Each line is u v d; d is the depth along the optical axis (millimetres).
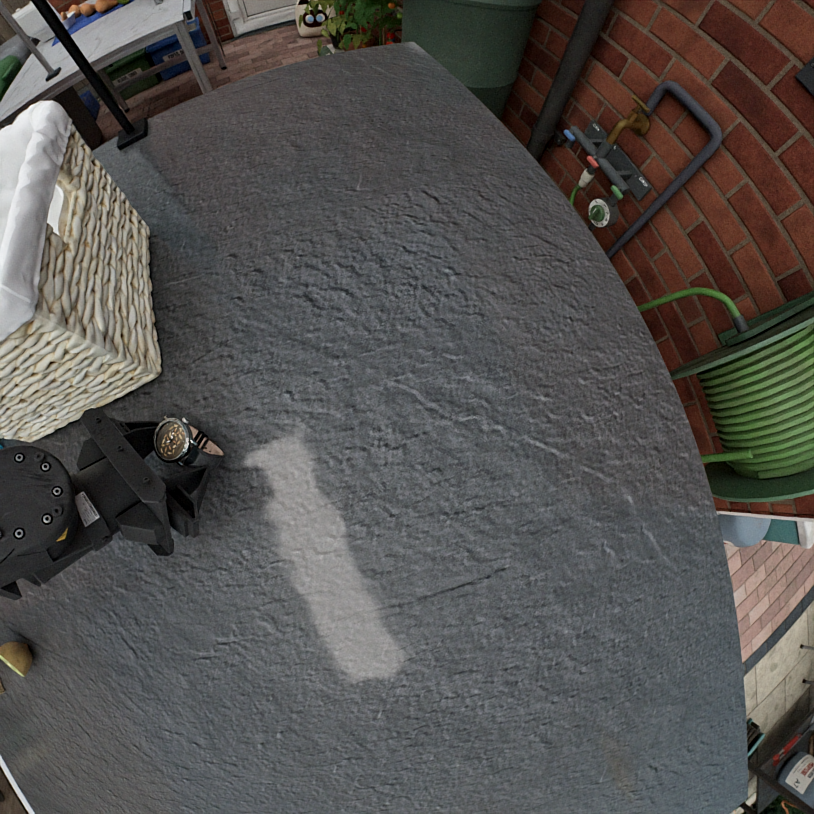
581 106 693
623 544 296
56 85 581
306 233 346
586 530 298
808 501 470
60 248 173
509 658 277
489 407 317
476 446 311
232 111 391
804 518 533
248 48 1660
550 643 279
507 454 310
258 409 313
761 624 1047
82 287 201
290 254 341
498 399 318
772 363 335
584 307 337
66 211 191
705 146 435
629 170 671
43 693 243
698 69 354
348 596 286
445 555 294
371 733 260
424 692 270
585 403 319
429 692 270
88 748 233
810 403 297
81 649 261
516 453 310
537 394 320
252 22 1635
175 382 316
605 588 288
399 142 374
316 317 328
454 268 340
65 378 222
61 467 133
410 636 281
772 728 913
